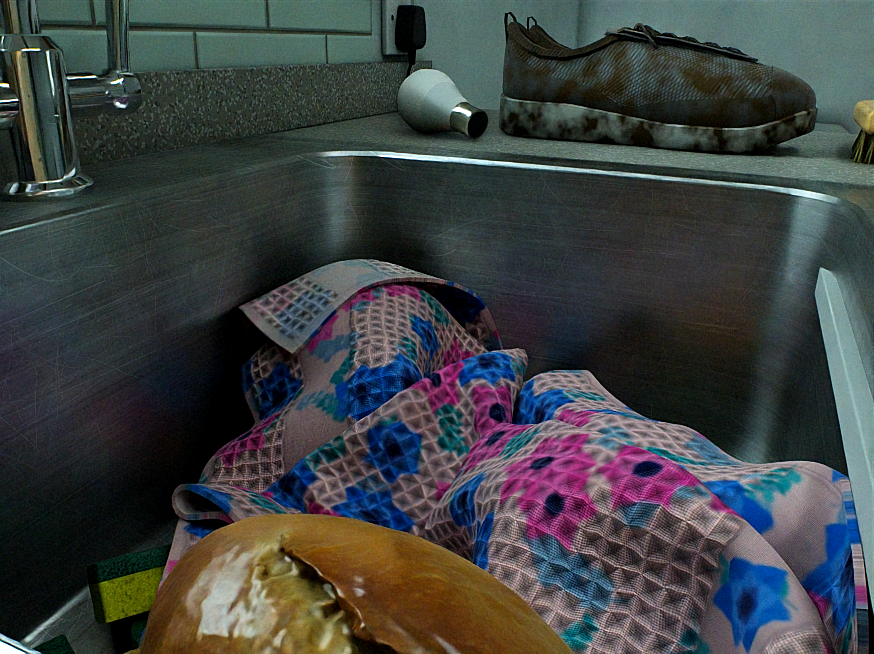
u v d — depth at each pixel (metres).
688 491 0.252
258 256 0.505
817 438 0.367
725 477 0.276
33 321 0.346
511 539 0.273
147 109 0.532
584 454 0.286
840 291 0.399
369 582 0.152
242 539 0.169
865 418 0.261
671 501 0.250
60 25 0.458
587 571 0.261
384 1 0.847
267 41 0.655
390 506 0.394
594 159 0.566
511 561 0.268
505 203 0.535
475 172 0.537
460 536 0.345
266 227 0.509
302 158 0.541
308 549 0.160
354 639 0.147
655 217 0.496
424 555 0.165
